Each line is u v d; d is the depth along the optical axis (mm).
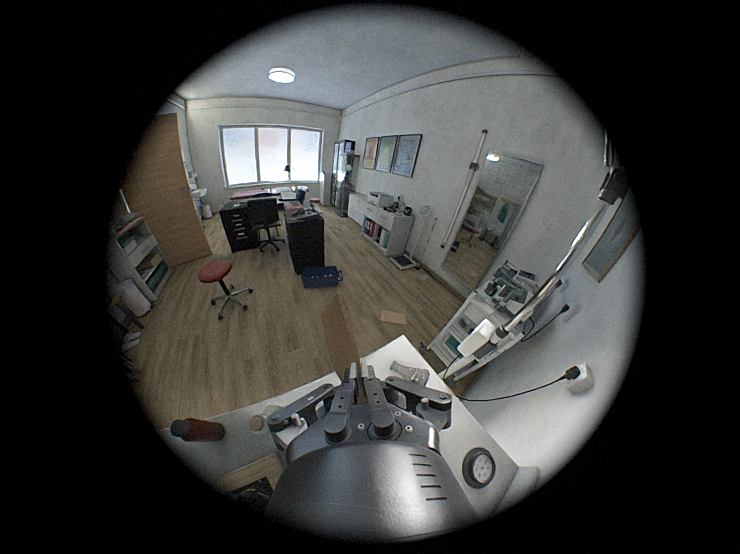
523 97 699
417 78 1440
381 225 2482
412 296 1960
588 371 201
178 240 1356
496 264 1537
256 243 2209
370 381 114
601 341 224
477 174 1434
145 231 872
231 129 2305
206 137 1966
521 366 641
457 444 232
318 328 1369
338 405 78
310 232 1663
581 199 677
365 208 2755
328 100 2677
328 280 1773
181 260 1493
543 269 1105
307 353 1153
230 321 1164
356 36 769
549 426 204
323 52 1027
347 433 59
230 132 2336
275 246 2198
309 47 900
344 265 2245
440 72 1164
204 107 1508
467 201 1645
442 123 1512
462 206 1720
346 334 186
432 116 1572
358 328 1456
